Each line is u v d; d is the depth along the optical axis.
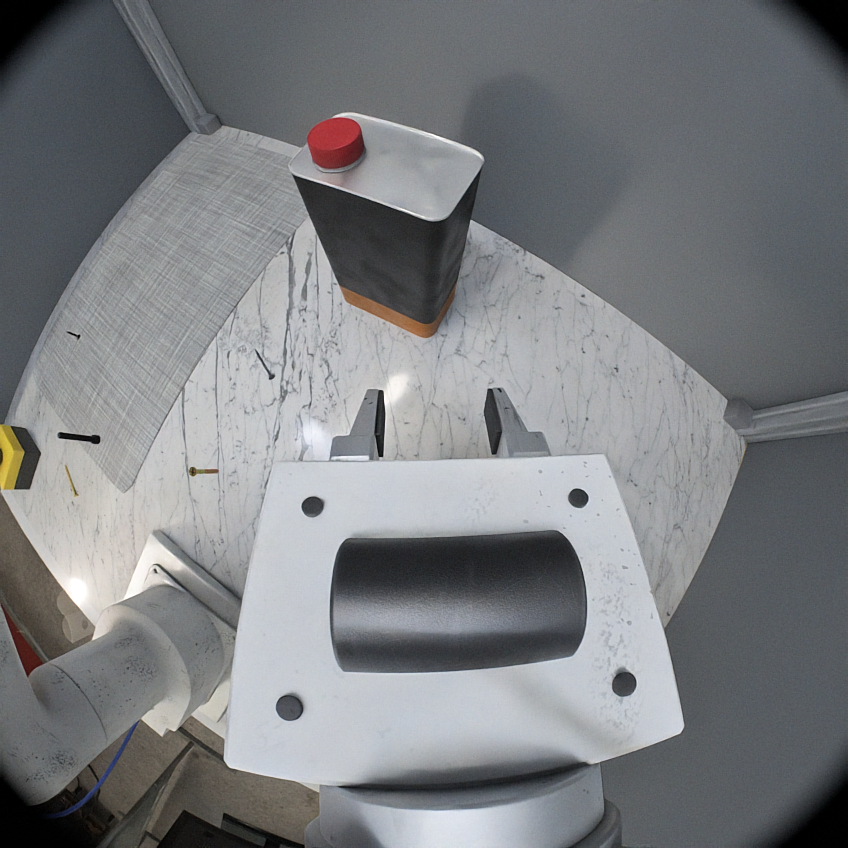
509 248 0.381
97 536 0.323
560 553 0.073
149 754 0.964
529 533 0.083
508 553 0.074
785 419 0.282
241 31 0.212
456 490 0.101
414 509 0.096
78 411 0.340
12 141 0.152
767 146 0.119
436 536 0.091
